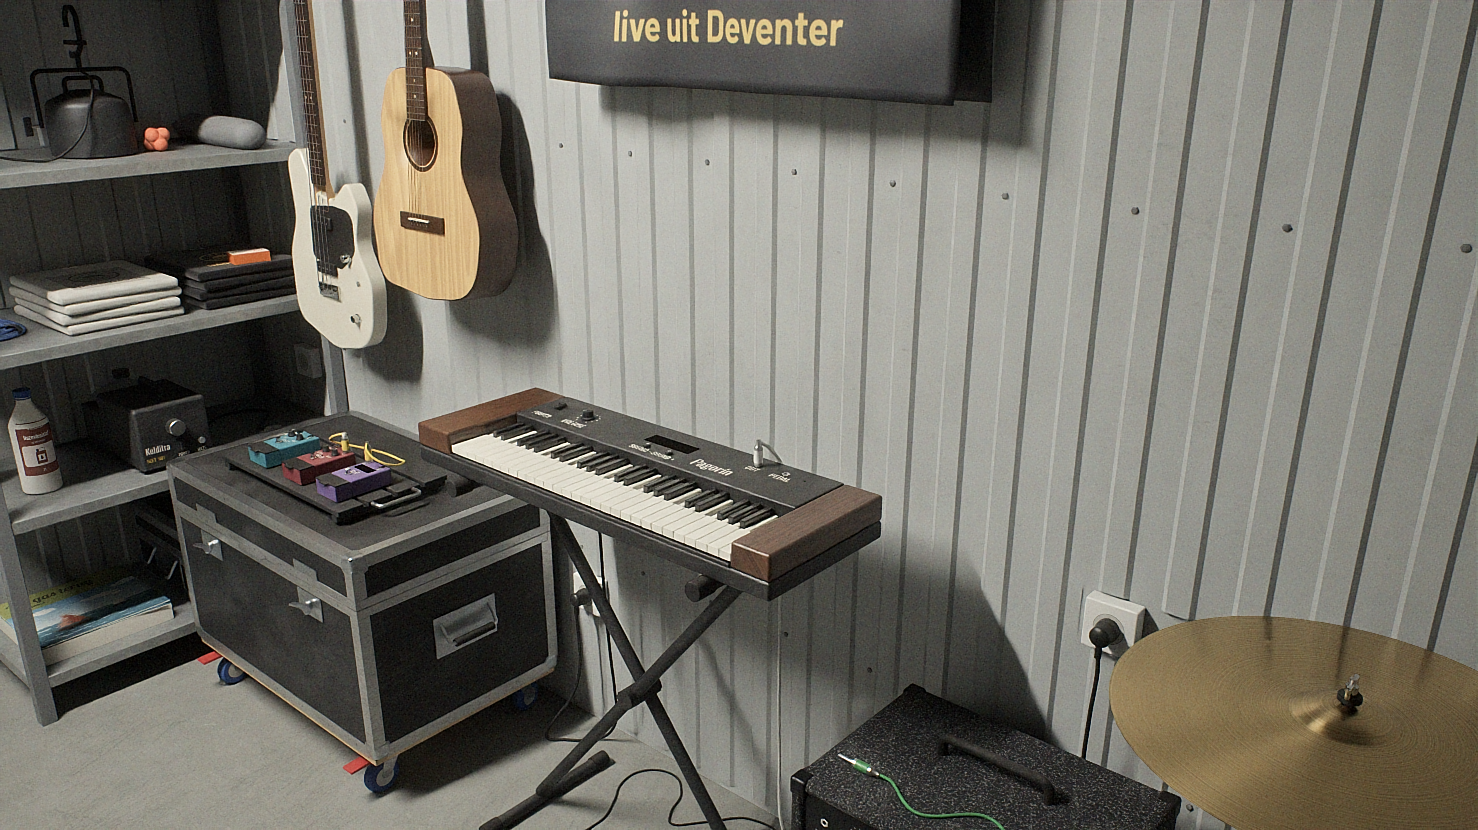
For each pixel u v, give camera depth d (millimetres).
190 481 2637
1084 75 1578
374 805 2455
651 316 2261
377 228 2510
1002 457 1819
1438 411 1401
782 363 2077
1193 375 1589
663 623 2497
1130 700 1314
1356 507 1488
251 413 3268
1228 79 1458
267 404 3342
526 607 2619
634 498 1872
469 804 2459
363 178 2804
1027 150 1655
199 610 2821
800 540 1678
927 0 1577
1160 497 1668
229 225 3254
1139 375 1634
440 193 2336
